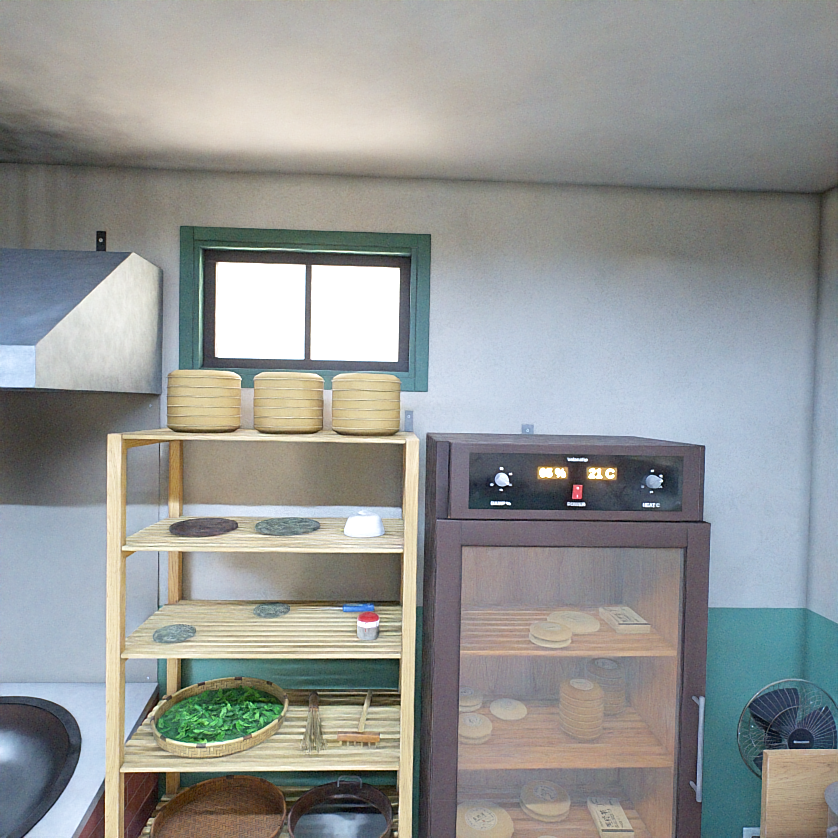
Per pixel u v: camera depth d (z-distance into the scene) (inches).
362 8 43.73
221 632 64.91
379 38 47.27
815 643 78.45
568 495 56.56
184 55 50.13
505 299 77.37
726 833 80.73
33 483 74.92
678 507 57.10
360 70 51.86
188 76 53.37
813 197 78.96
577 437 69.60
